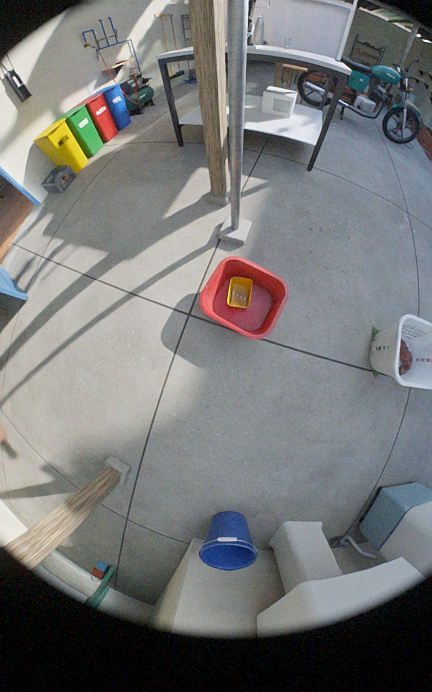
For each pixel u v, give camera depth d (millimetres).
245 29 140
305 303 941
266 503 660
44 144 832
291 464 726
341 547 487
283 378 847
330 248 1027
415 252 1044
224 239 1021
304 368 858
